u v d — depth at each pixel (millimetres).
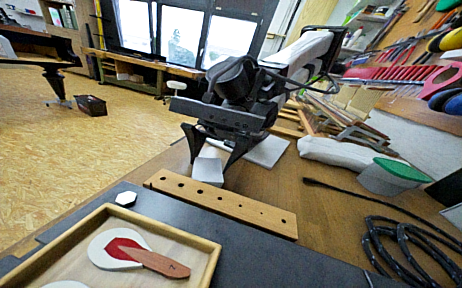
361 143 633
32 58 1618
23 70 3309
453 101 463
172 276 109
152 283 110
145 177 266
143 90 3321
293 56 304
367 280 145
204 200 209
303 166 407
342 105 714
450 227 303
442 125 539
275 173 353
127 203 160
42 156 1248
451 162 484
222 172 295
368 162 424
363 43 1632
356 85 608
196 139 279
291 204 275
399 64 905
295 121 831
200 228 157
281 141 509
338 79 1693
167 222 156
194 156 304
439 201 376
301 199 292
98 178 1161
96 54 3019
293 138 586
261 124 181
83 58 3454
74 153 1350
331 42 356
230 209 204
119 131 1828
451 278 210
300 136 573
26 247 153
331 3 2260
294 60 302
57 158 1260
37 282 100
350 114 582
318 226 244
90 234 130
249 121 184
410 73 745
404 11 1110
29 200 920
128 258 113
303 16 2418
